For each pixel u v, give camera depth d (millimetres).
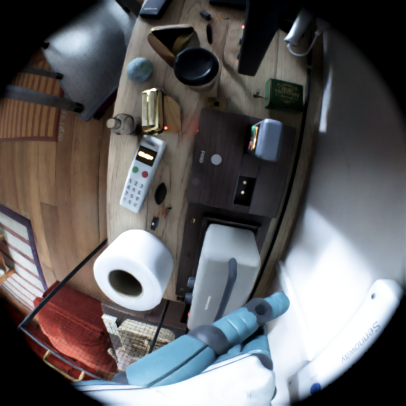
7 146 1017
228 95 337
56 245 1182
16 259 1379
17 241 1281
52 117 906
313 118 326
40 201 1094
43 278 1349
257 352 75
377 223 153
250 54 189
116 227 445
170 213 418
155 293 355
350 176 221
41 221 1144
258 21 113
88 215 1058
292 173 358
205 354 67
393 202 130
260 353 72
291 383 147
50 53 647
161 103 235
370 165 176
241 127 319
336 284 203
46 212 1111
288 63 299
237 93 334
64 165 989
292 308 276
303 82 307
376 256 143
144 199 401
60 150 965
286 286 329
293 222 391
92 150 942
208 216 392
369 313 96
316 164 338
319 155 328
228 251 293
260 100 332
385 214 141
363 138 190
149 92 214
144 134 377
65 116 902
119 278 404
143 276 345
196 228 411
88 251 1139
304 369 142
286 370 221
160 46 256
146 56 327
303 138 341
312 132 334
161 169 393
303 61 292
